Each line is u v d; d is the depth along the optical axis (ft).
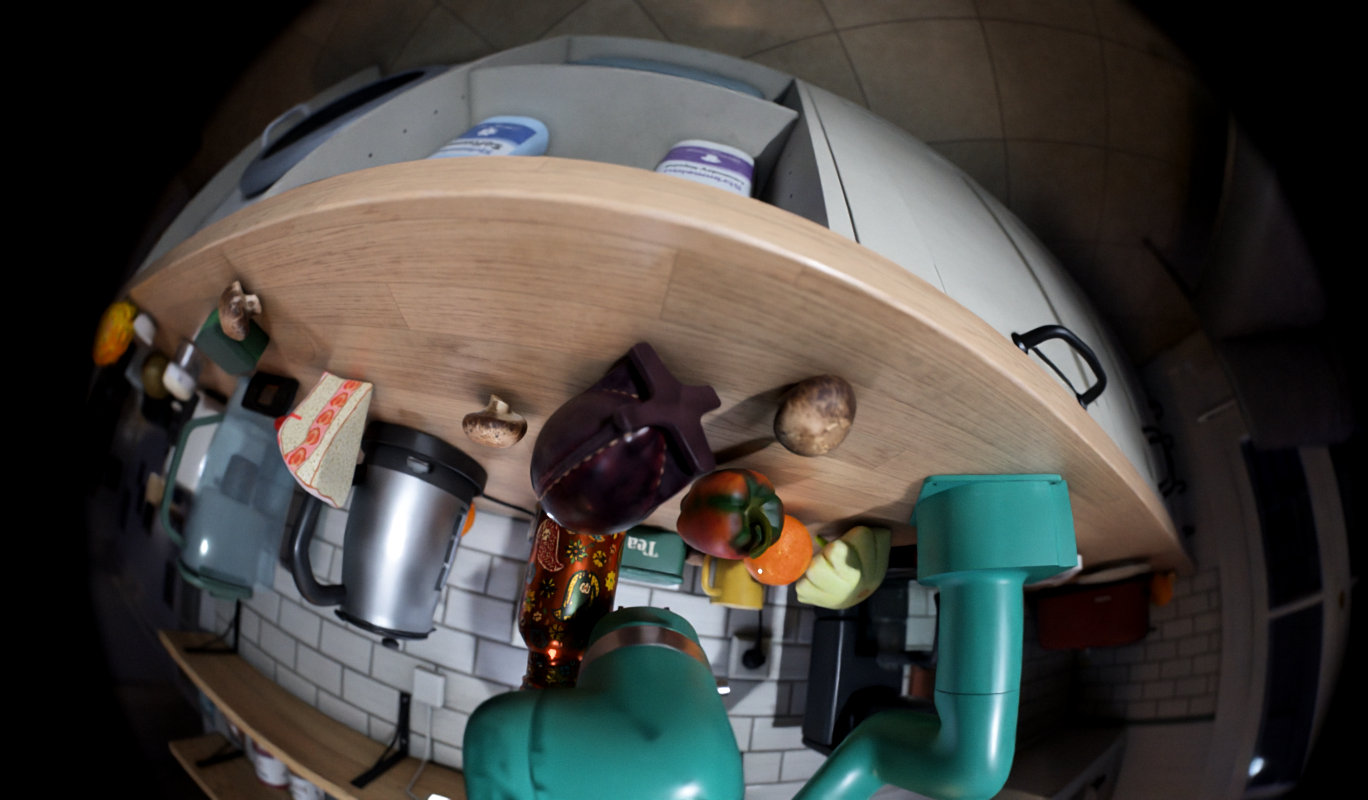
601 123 1.037
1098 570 1.661
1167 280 1.523
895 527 1.346
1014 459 0.733
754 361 0.594
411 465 0.908
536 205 0.326
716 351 0.581
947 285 0.650
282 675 1.112
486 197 0.301
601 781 0.318
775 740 2.103
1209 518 1.716
